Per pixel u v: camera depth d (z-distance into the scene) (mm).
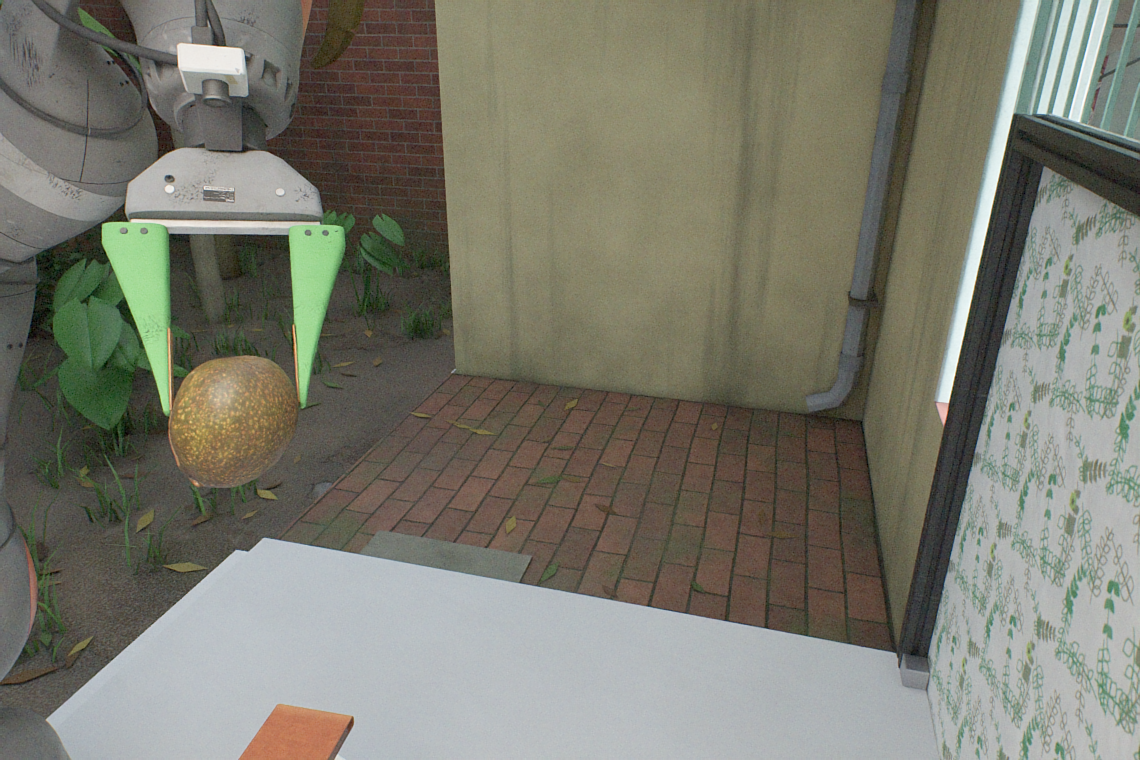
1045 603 842
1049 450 879
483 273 4107
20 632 897
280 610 1482
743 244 3698
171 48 524
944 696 1199
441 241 6441
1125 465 696
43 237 647
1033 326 980
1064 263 900
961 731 1094
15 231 630
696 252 3771
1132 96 4700
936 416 2234
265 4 552
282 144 6489
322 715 876
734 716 1256
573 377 4198
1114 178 712
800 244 3631
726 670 1347
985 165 2028
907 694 1302
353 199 6508
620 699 1286
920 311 2661
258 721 1244
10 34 556
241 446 471
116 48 516
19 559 889
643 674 1337
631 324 3997
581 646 1397
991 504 1068
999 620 984
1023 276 1044
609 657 1373
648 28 3456
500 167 3868
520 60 3650
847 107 3368
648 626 1445
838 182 3488
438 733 1223
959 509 1217
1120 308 742
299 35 588
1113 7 1437
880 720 1253
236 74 481
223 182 532
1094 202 835
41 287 4782
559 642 1406
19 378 4201
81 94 583
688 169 3635
